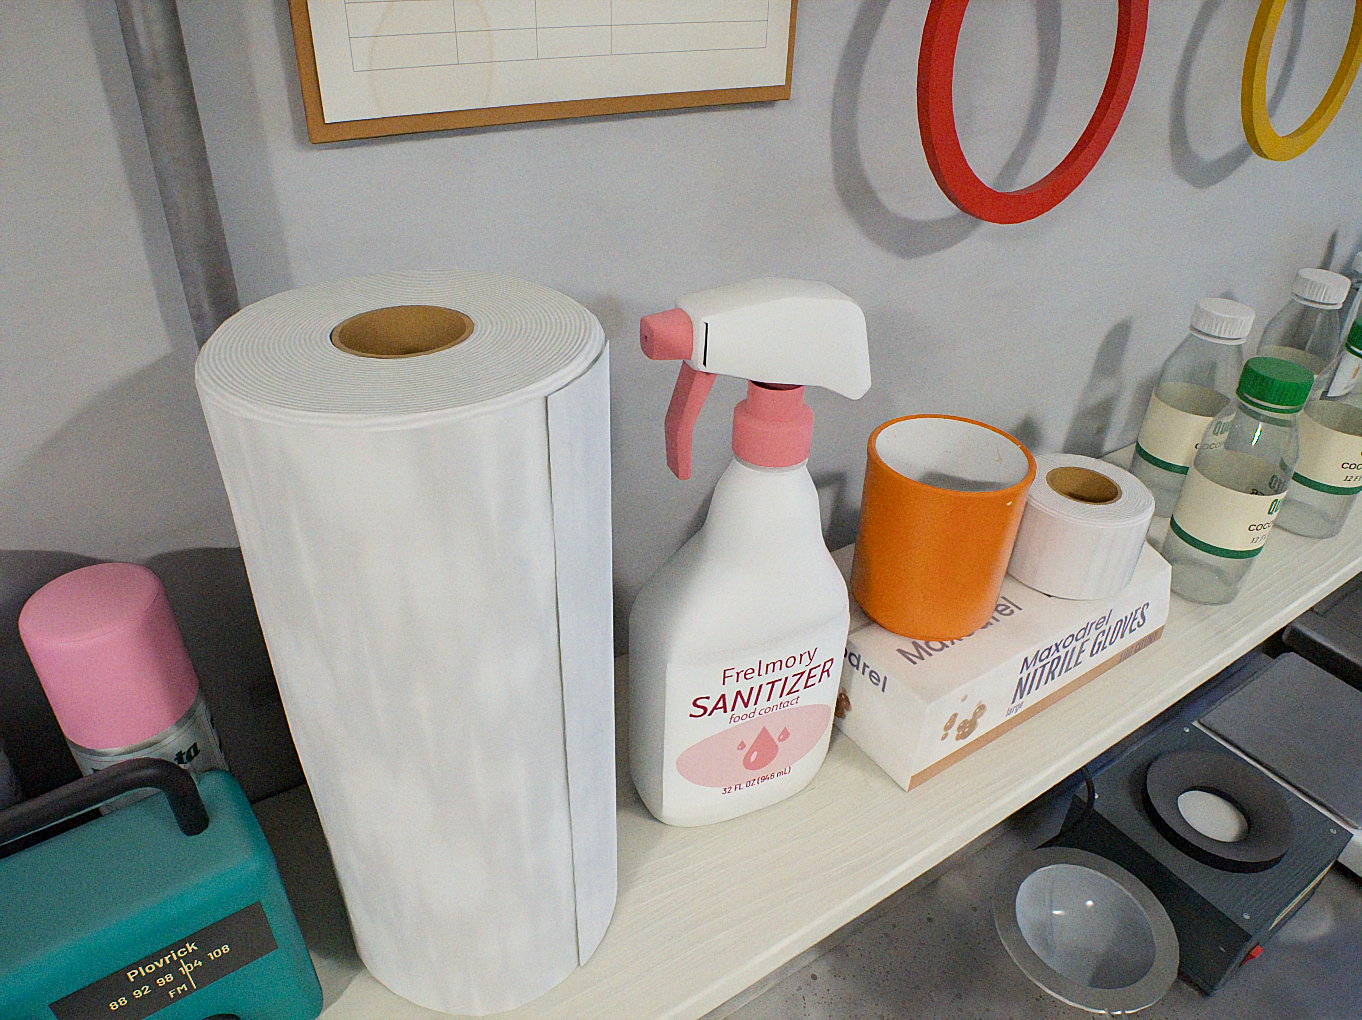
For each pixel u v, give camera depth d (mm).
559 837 342
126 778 297
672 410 365
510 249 411
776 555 393
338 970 396
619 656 574
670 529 551
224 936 319
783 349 354
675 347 339
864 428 608
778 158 468
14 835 281
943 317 600
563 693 309
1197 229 727
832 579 417
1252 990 875
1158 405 693
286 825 459
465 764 299
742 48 416
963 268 588
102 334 335
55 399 336
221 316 334
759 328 345
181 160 303
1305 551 689
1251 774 946
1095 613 517
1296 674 1174
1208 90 648
